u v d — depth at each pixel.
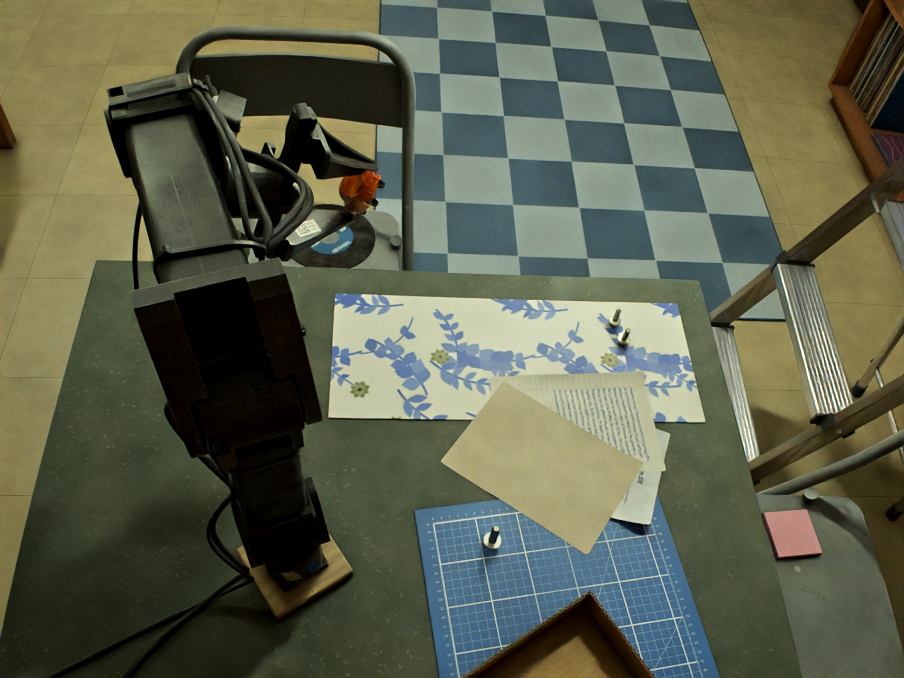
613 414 0.956
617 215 2.171
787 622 0.839
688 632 0.819
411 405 0.934
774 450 1.438
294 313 0.436
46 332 1.775
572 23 2.662
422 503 0.868
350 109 1.315
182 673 0.747
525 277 1.067
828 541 1.185
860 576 1.159
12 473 1.584
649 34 2.681
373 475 0.881
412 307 1.015
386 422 0.920
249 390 0.455
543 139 2.311
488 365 0.978
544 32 2.613
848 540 1.190
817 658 1.084
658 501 0.899
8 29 2.379
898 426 1.889
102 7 2.480
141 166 0.488
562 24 2.652
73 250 1.911
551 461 0.913
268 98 1.291
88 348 0.931
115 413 0.889
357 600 0.802
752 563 0.872
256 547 0.739
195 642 0.764
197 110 0.547
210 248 0.439
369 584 0.813
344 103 1.305
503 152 2.261
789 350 1.981
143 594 0.783
